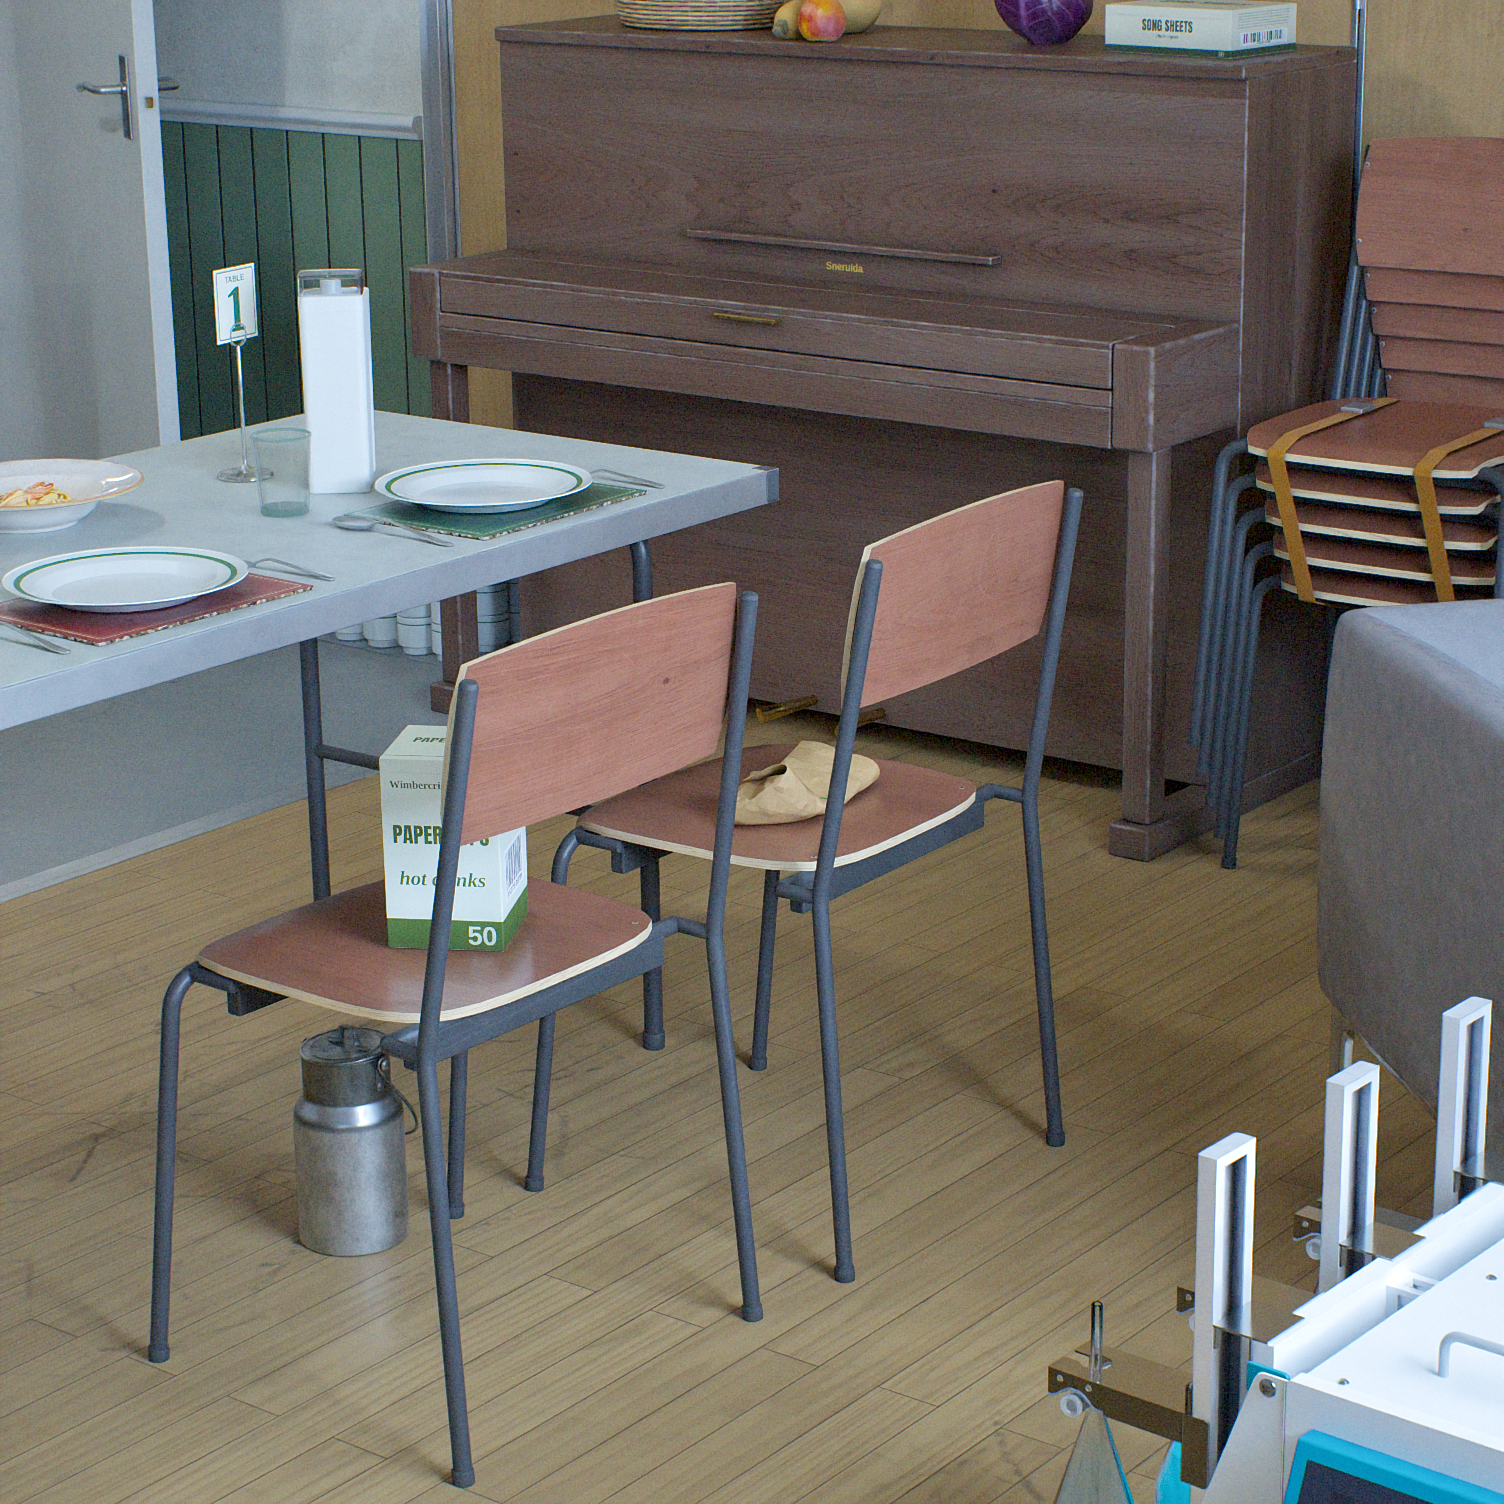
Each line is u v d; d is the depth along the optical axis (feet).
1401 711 11.090
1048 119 16.846
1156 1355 11.554
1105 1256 12.311
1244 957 15.287
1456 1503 7.764
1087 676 17.492
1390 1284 8.762
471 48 20.850
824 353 17.021
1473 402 16.680
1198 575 16.936
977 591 12.076
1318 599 16.210
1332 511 15.683
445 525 12.903
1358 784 11.521
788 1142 13.355
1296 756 17.641
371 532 12.881
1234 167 16.270
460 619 19.172
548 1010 11.119
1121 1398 8.584
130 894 16.367
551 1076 14.053
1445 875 10.746
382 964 11.116
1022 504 12.168
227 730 19.069
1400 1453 7.920
